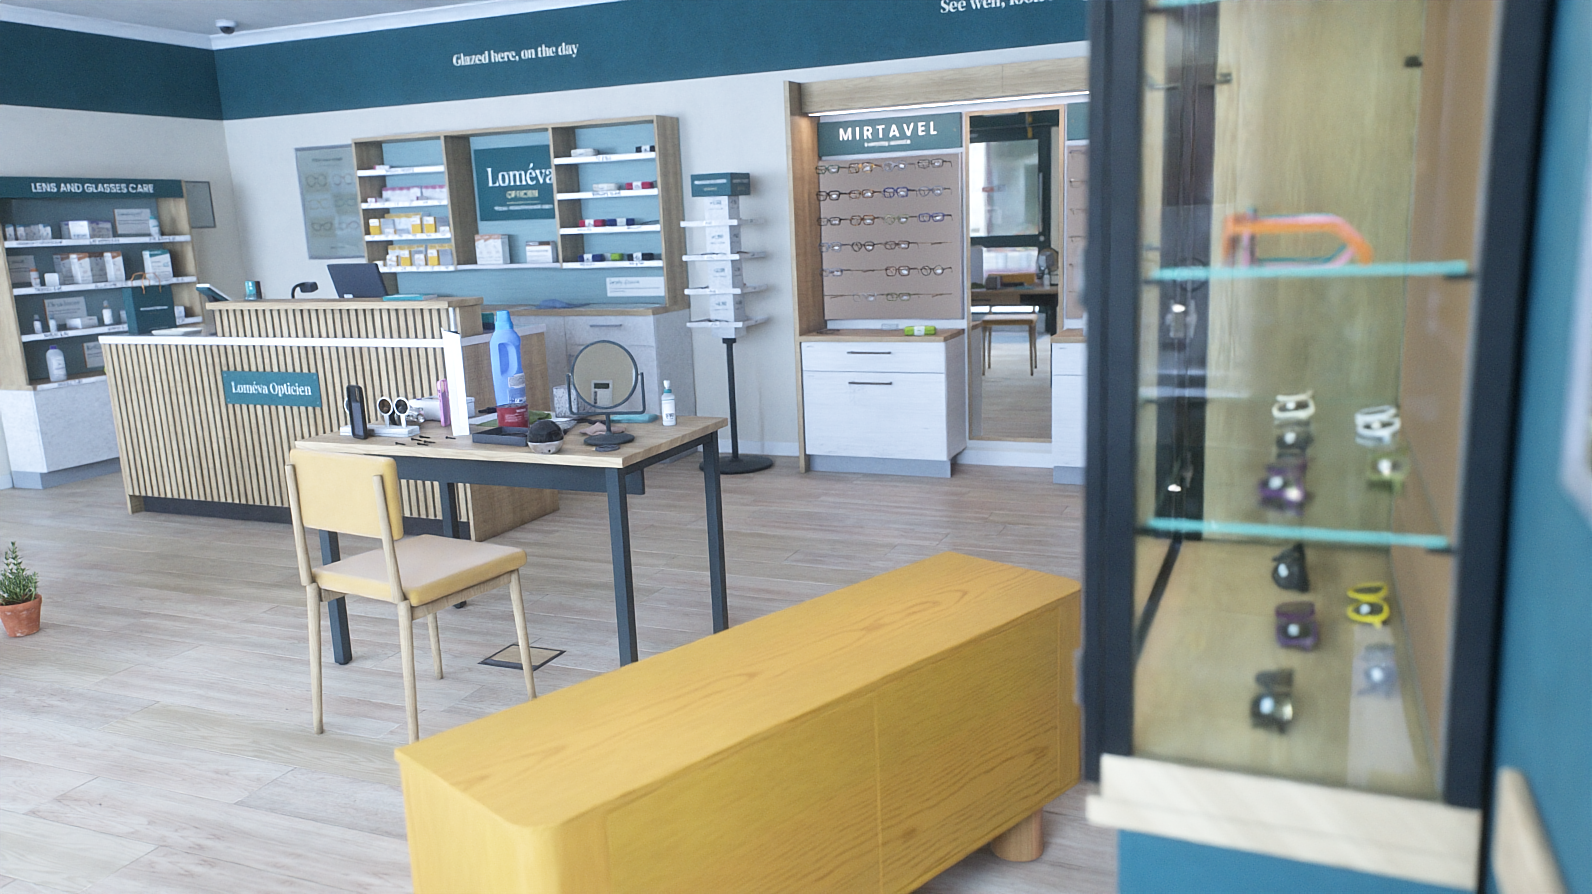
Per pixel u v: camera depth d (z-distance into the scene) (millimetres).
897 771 2133
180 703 3576
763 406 6845
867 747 2066
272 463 5595
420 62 7329
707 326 6303
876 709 2072
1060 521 5176
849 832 2058
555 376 6865
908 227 6219
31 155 6899
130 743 3312
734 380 6495
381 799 2915
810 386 6263
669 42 6630
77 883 2610
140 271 7524
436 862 1837
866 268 6357
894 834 2148
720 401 6953
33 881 2628
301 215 7958
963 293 6204
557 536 5276
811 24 6280
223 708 3522
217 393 5654
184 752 3236
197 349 5651
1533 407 1020
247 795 2971
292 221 8000
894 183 6202
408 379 5164
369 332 5199
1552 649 905
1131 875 1281
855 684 2043
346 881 2559
